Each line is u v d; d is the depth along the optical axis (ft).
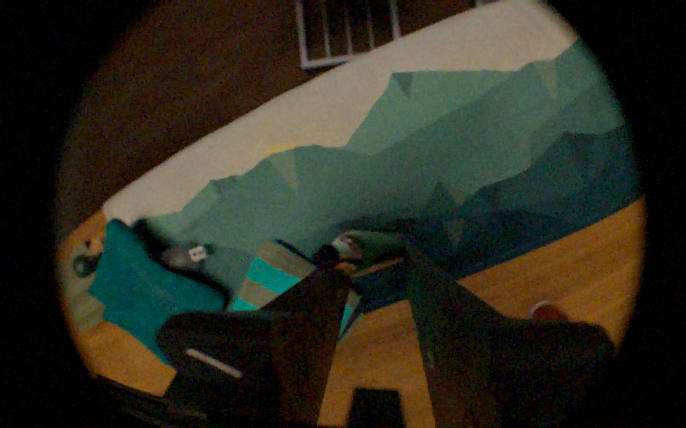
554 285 0.793
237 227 0.861
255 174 0.824
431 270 0.306
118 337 1.014
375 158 0.780
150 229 0.897
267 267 0.831
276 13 3.416
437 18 3.233
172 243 0.897
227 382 0.189
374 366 0.903
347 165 0.791
